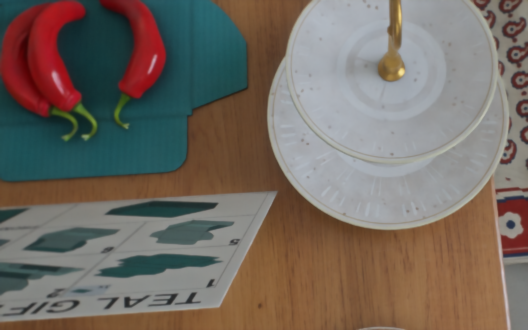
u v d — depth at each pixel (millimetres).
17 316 366
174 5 723
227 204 608
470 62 547
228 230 519
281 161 637
